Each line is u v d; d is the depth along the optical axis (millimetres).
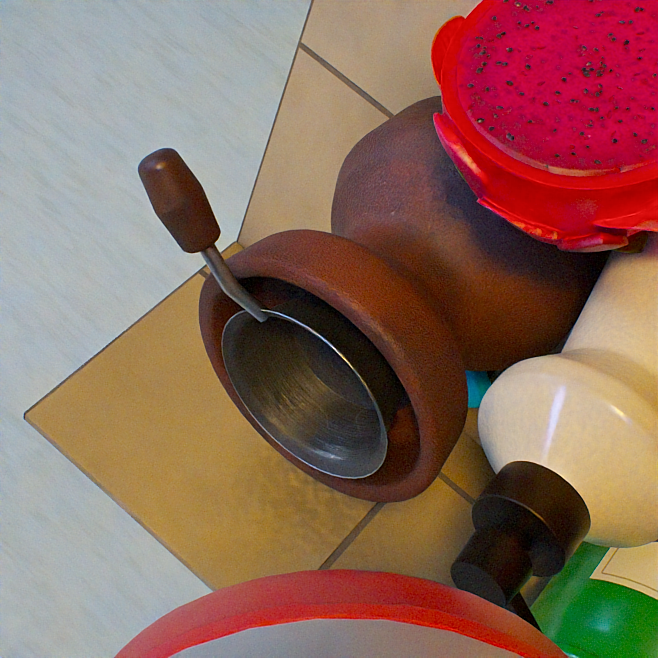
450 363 386
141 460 528
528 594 542
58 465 523
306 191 548
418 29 446
